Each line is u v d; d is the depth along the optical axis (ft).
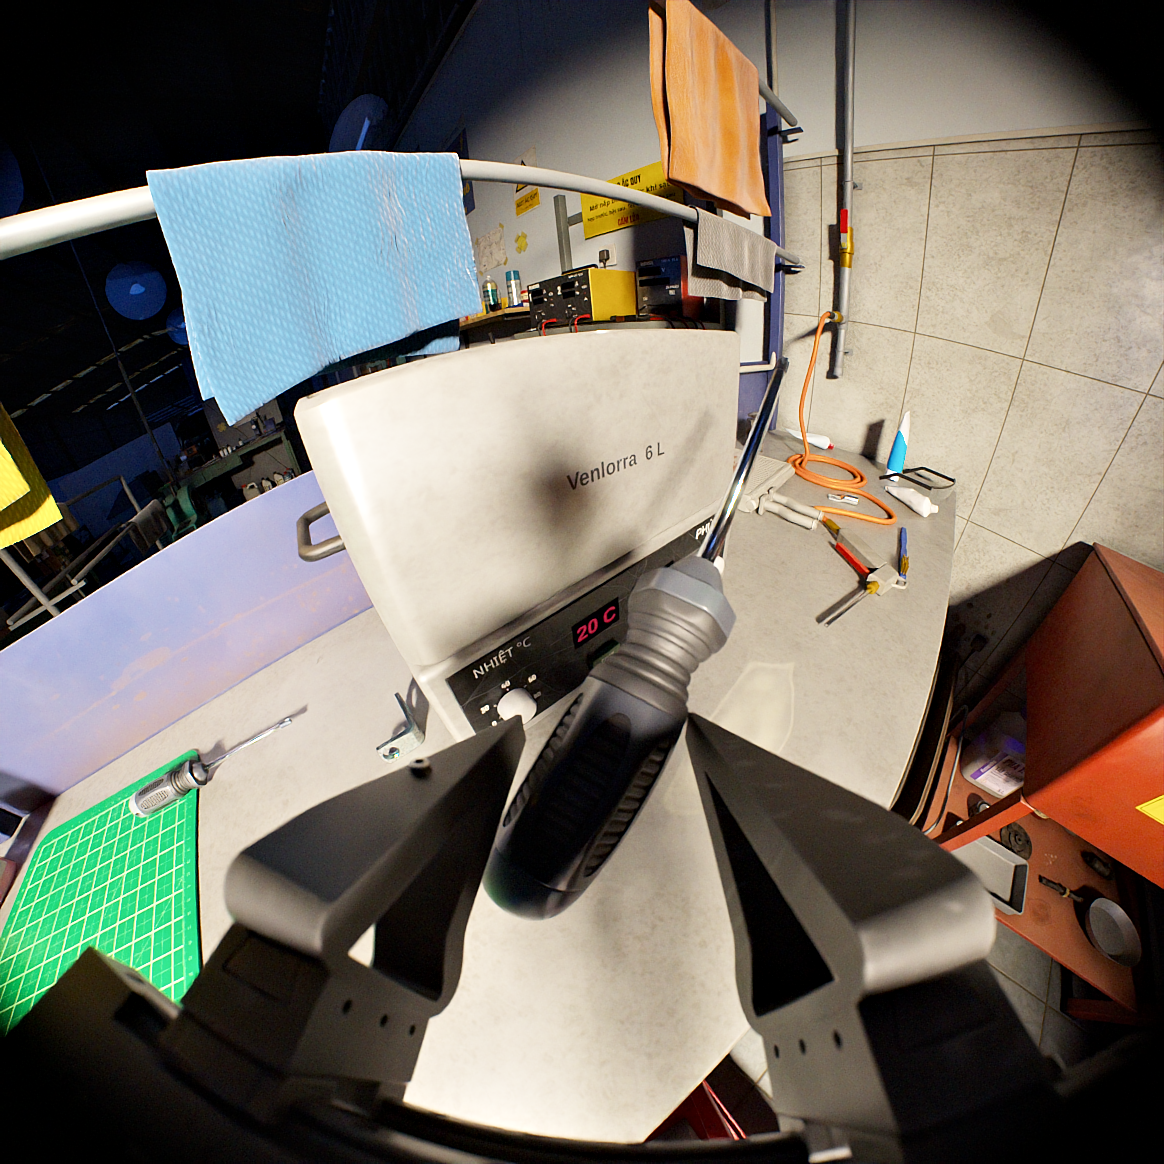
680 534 1.029
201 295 0.479
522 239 4.182
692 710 1.008
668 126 1.000
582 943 0.554
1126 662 0.710
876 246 1.601
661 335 0.670
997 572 1.936
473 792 0.225
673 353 0.712
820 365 2.509
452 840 0.225
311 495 1.149
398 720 1.047
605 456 0.723
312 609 1.314
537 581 0.751
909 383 1.989
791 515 1.683
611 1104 0.288
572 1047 0.378
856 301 1.969
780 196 1.775
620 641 1.052
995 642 2.086
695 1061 0.335
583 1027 0.410
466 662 0.716
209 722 1.000
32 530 0.400
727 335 0.800
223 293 0.515
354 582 1.408
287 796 0.809
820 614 1.236
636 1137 0.240
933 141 0.897
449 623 0.650
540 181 0.869
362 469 0.442
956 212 1.075
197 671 1.016
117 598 0.719
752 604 1.323
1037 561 1.622
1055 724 1.053
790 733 0.896
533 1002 0.453
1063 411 1.149
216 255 0.457
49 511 0.421
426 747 0.971
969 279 1.256
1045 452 1.346
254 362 0.655
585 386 0.616
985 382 1.513
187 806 0.707
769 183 1.753
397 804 0.172
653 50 0.736
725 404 0.915
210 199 0.379
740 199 1.358
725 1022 0.385
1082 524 1.263
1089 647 0.998
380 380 0.406
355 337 0.814
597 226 3.240
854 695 0.945
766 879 0.181
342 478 0.434
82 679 0.659
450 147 3.887
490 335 4.945
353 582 1.405
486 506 0.601
